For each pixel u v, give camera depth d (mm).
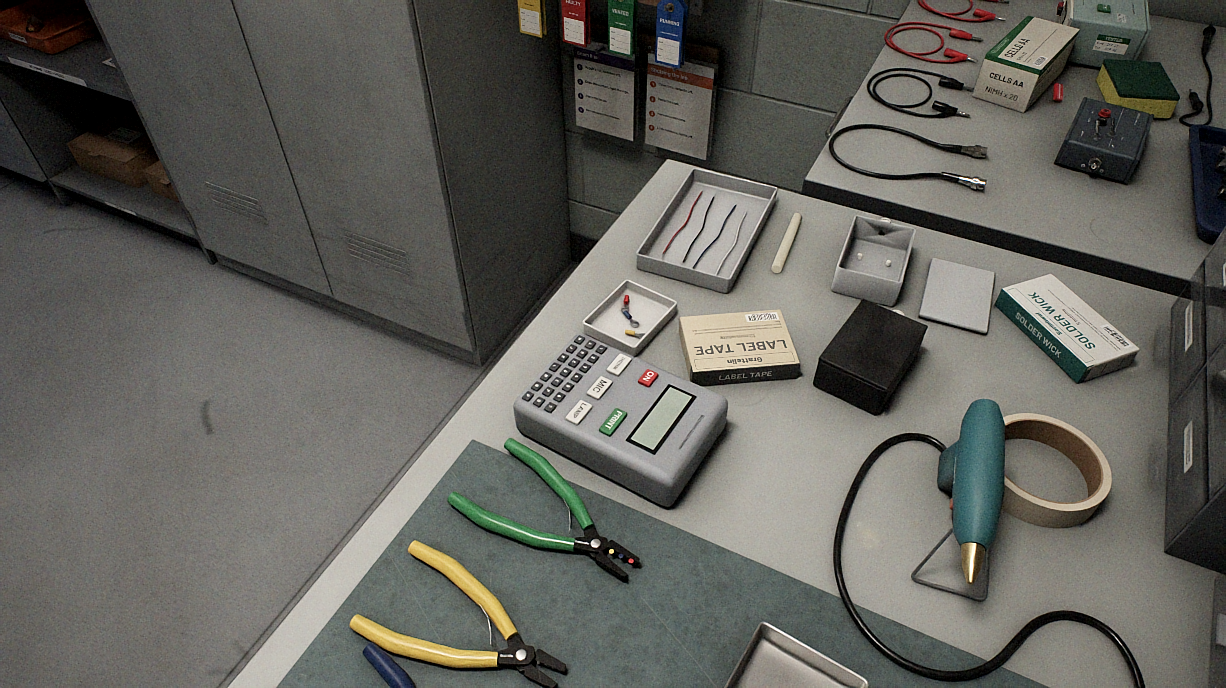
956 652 527
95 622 1494
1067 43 1030
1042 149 958
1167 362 710
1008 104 1023
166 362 1969
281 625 548
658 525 598
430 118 1449
